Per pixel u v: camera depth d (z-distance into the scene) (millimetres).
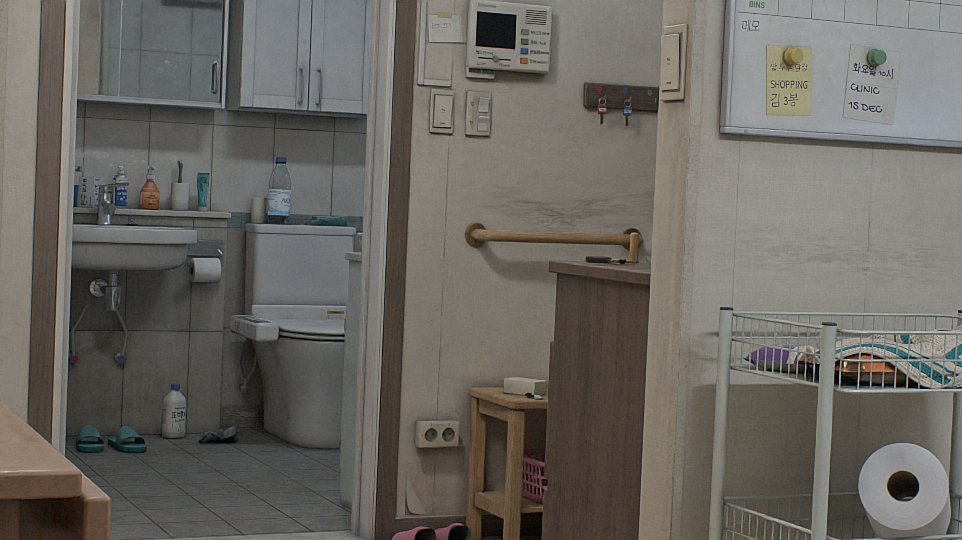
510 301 4861
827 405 2391
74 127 4465
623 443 2896
